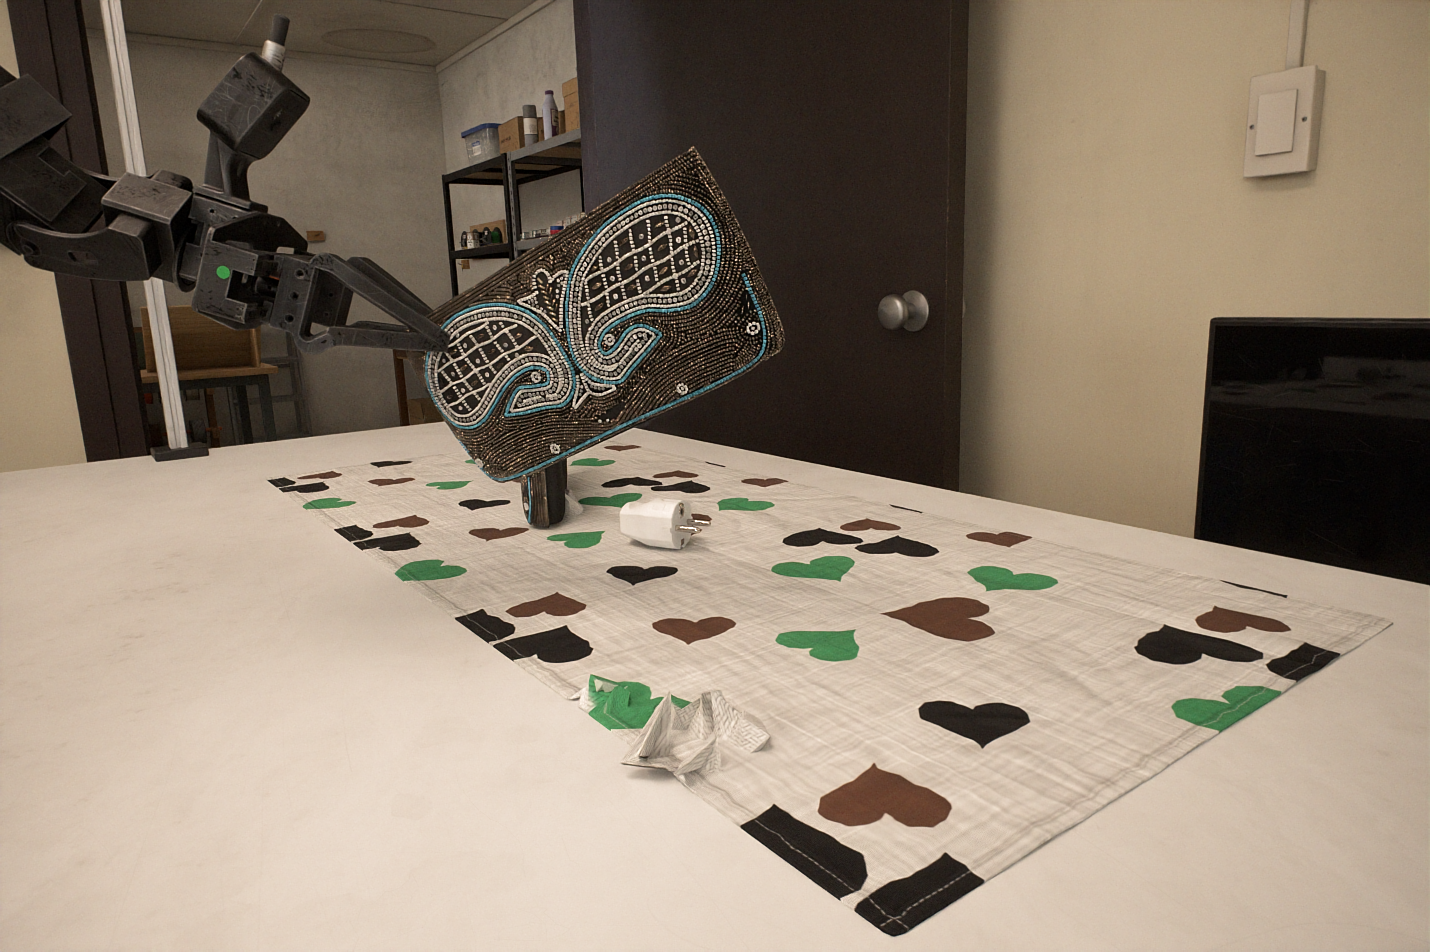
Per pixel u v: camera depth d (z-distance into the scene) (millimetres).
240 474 1039
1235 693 415
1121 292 1308
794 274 1577
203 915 290
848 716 404
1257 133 1093
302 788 364
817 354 1561
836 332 1517
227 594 611
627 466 994
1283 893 283
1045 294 1409
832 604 545
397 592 603
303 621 554
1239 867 296
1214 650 459
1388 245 1040
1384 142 1029
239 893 301
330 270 476
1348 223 1068
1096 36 1284
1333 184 1075
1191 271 1224
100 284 1545
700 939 272
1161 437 1290
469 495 877
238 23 4989
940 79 1282
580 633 515
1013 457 1501
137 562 695
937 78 1286
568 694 438
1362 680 427
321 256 474
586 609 552
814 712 409
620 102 1921
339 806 350
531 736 400
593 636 510
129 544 749
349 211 5894
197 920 288
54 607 597
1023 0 1368
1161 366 1276
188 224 492
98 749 402
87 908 296
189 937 281
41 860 322
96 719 432
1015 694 421
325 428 6001
